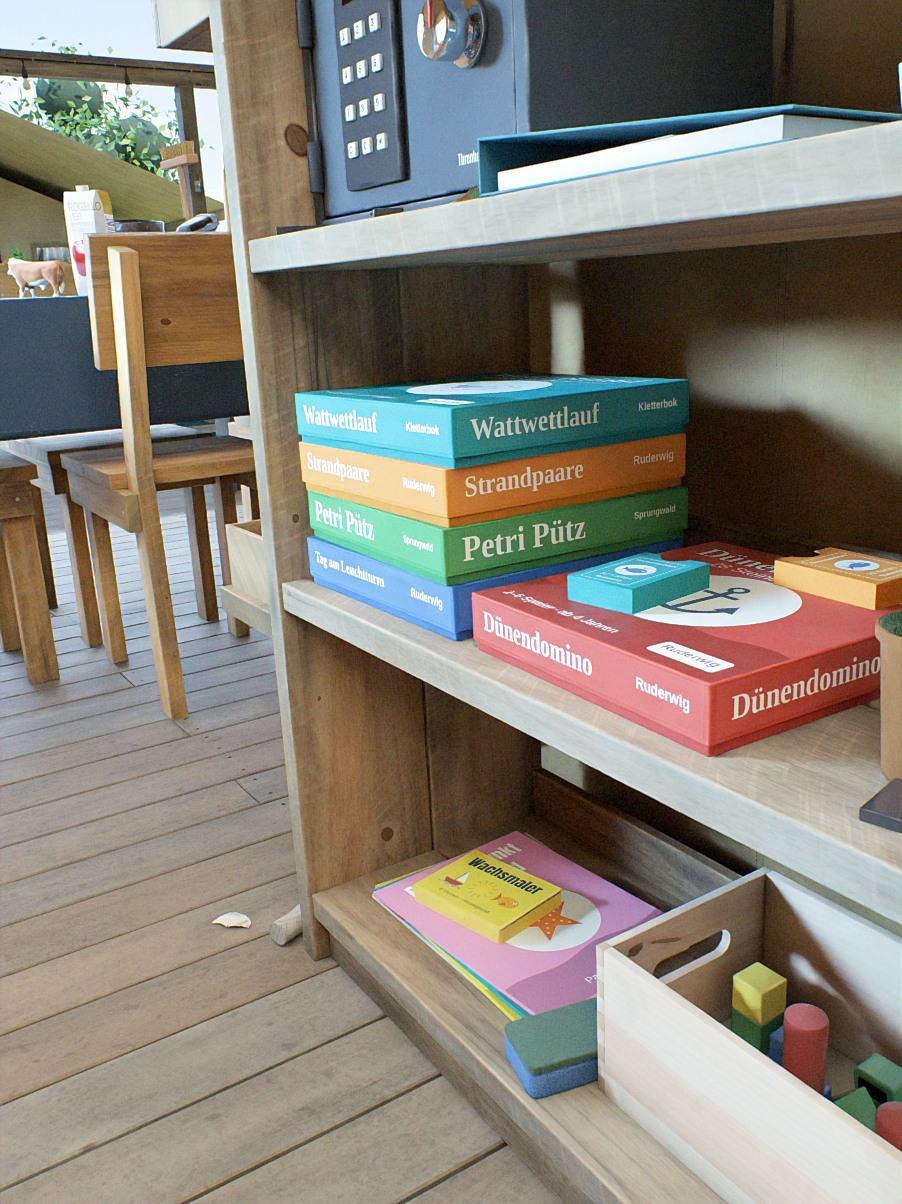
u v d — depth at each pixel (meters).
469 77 0.786
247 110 0.983
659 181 0.556
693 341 1.077
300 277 1.045
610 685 0.712
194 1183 0.928
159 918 1.335
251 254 1.006
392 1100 1.021
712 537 1.012
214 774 1.742
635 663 0.684
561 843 1.290
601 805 1.252
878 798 0.566
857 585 0.761
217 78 0.984
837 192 0.469
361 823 1.224
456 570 0.868
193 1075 1.058
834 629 0.716
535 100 0.737
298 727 1.151
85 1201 0.914
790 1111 0.698
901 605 0.761
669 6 0.783
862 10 0.856
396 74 0.856
